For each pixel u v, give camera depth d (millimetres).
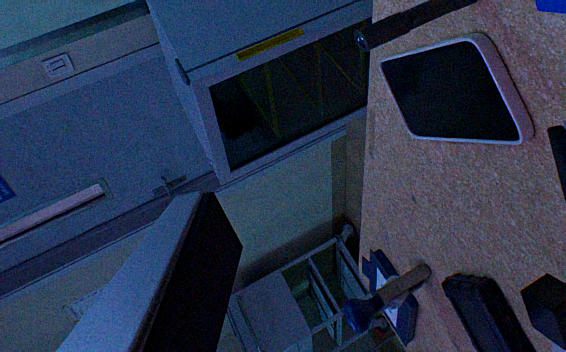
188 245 72
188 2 1627
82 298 2711
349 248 3795
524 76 322
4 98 1803
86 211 2504
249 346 2991
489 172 395
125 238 2574
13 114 1858
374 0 462
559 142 63
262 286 3232
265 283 3243
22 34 1791
